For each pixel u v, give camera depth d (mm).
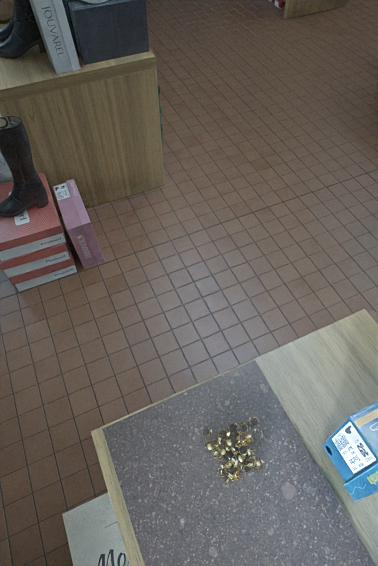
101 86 1862
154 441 851
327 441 814
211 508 778
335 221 2334
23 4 1704
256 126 2893
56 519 1449
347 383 930
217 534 753
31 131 1882
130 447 844
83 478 1529
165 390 1734
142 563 728
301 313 1965
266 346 1859
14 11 1868
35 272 1976
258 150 2728
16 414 1673
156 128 2167
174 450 841
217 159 2670
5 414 1672
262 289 2049
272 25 3879
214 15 4013
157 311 1970
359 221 2337
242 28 3840
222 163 2645
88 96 1871
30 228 1814
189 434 860
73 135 1989
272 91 3172
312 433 863
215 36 3739
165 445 847
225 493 793
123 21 1735
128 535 753
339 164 2644
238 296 2024
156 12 4054
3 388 1738
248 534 753
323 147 2748
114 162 2218
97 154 2132
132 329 1911
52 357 1825
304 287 2057
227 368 1795
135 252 2196
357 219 2346
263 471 817
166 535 752
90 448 1594
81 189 2262
